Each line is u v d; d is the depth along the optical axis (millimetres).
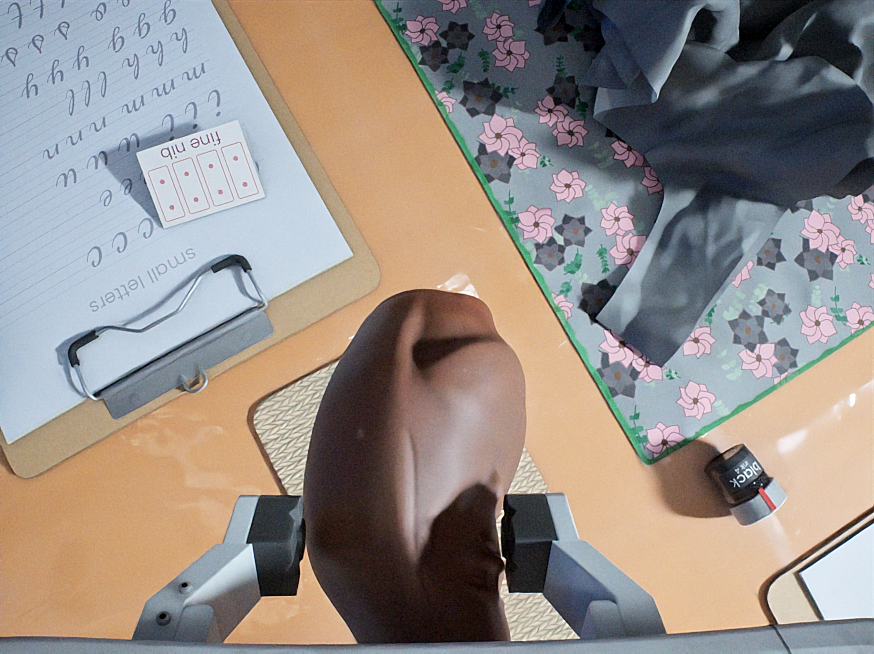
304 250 367
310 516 158
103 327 360
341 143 383
